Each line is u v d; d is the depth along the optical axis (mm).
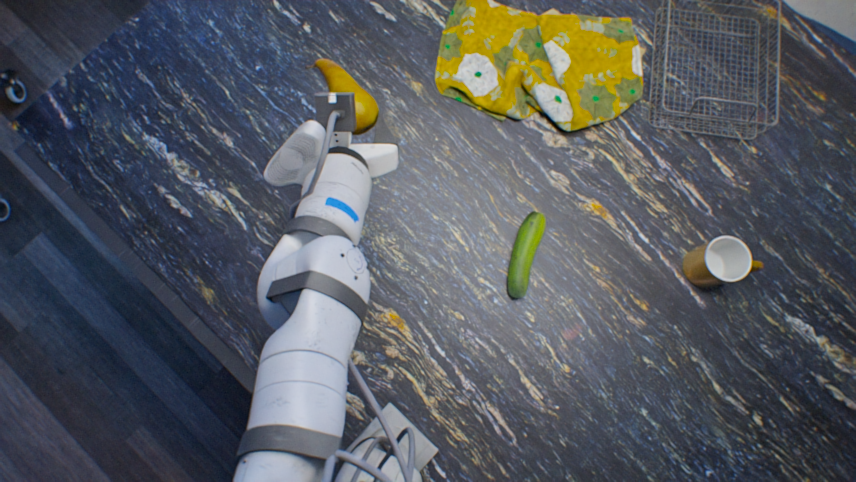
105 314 1860
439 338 1043
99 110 1140
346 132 624
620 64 1135
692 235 1081
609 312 1052
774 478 990
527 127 1128
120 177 1110
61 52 2057
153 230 1088
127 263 1078
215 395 1805
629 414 1014
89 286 1879
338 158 609
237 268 1072
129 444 1775
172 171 1113
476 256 1075
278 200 1099
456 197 1099
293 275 469
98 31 2074
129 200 1101
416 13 1182
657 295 1058
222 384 1812
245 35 1173
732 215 1089
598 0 1186
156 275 1073
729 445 1002
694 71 1141
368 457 637
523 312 1052
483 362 1034
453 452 1002
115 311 1862
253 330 1048
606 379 1027
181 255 1078
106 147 1124
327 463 371
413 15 1181
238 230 1087
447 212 1093
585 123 1097
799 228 1083
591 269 1068
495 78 1119
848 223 1084
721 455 999
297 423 382
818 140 1120
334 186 573
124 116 1137
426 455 987
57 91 1149
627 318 1049
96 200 1101
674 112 1046
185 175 1111
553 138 1123
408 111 1136
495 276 1066
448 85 1123
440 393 1023
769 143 1119
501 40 1163
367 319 1051
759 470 993
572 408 1016
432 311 1053
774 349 1036
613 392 1022
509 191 1101
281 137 1126
